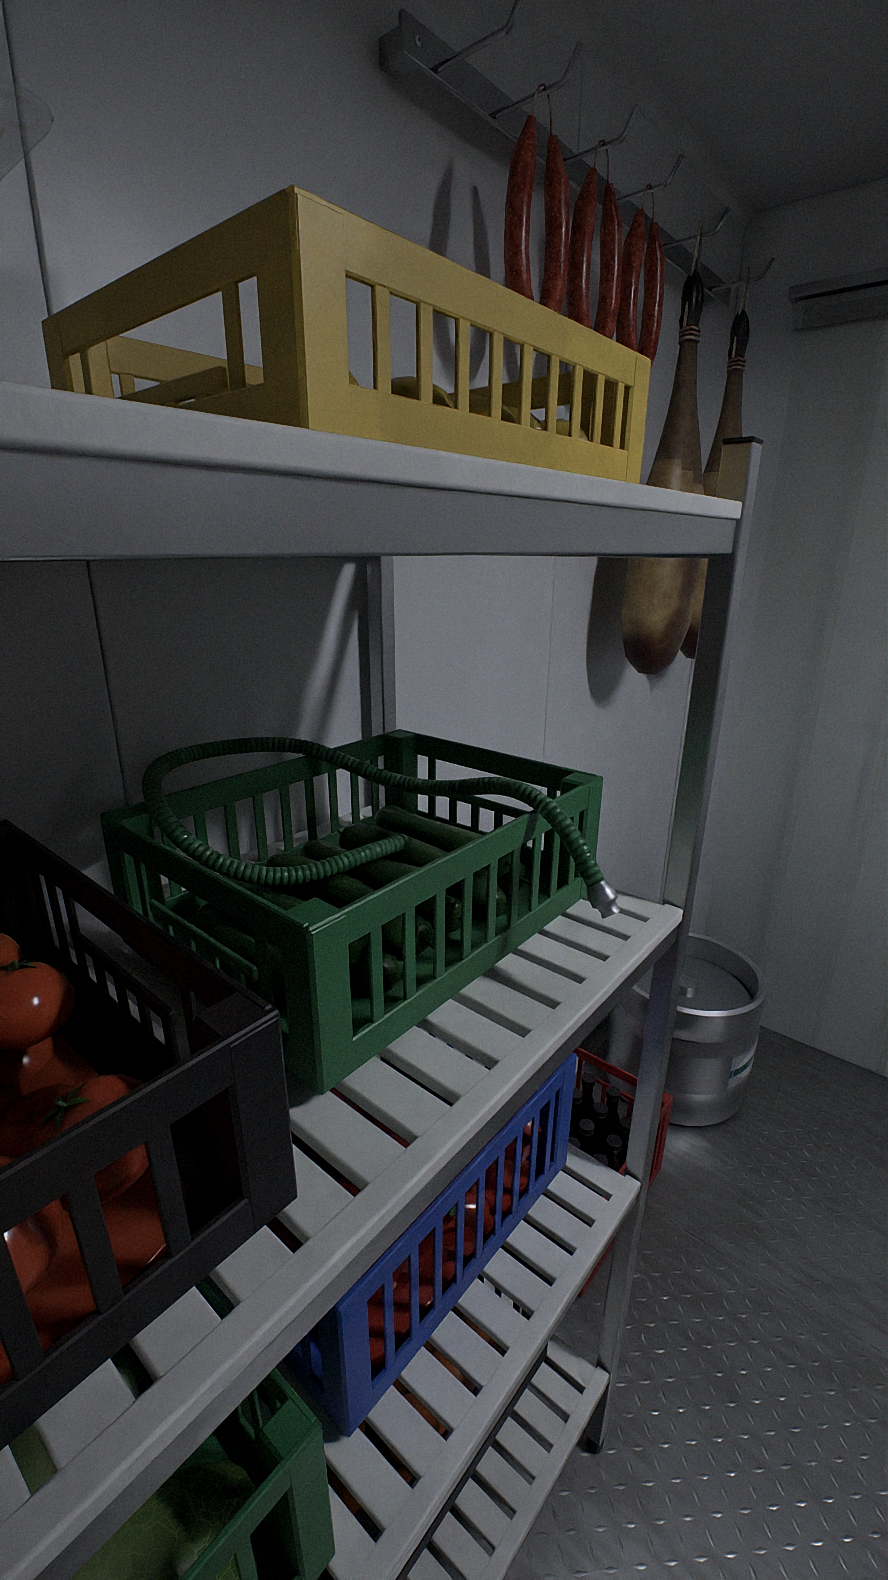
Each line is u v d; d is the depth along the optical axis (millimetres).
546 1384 1017
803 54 1077
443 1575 818
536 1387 1015
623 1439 1135
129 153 606
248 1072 340
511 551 356
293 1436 469
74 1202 282
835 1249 1450
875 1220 1512
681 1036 1673
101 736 712
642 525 465
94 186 591
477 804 828
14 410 172
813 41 1047
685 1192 1586
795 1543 1006
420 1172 427
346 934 450
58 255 583
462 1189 675
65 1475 281
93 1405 306
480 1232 736
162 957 421
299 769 767
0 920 576
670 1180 1616
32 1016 421
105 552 201
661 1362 1247
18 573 618
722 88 1165
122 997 497
